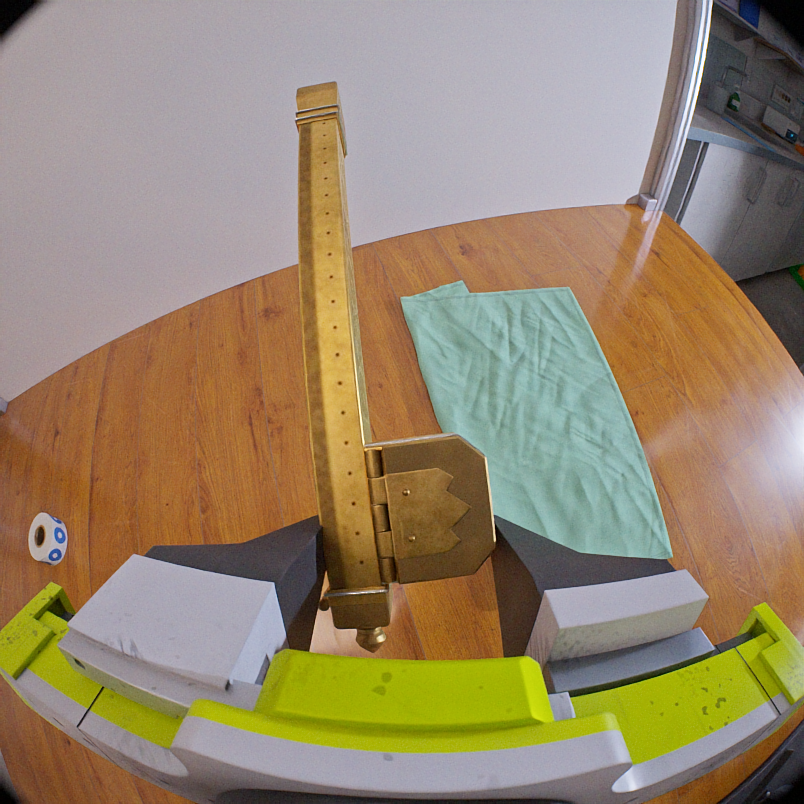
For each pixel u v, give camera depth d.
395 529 0.103
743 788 0.112
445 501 0.104
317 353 0.120
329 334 0.120
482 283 0.494
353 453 0.115
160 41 0.206
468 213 0.557
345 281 0.123
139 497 0.383
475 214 0.562
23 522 0.373
